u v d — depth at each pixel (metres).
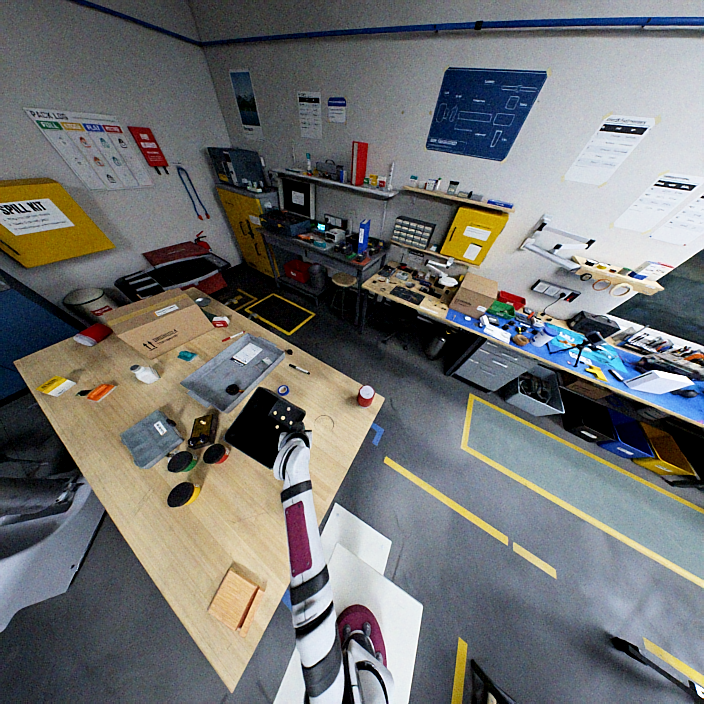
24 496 0.840
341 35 1.310
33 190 1.310
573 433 1.769
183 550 0.534
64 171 1.507
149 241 2.131
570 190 1.274
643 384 1.212
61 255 1.531
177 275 1.686
